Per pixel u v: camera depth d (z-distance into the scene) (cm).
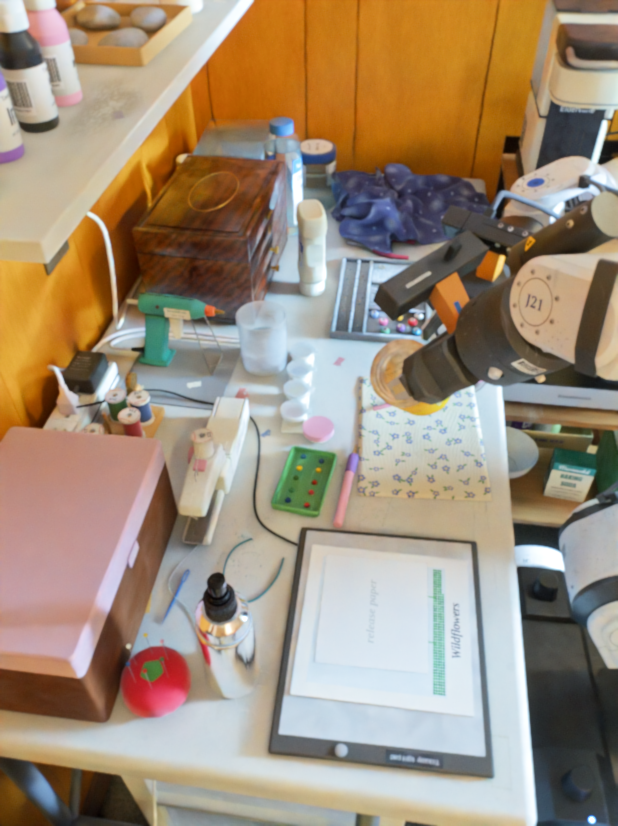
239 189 105.9
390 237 123.2
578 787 103.9
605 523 93.7
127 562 64.6
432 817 58.6
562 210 90.2
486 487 82.9
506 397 135.3
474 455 86.7
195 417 92.6
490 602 72.0
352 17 127.0
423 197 133.0
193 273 101.2
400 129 139.8
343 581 73.1
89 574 60.4
